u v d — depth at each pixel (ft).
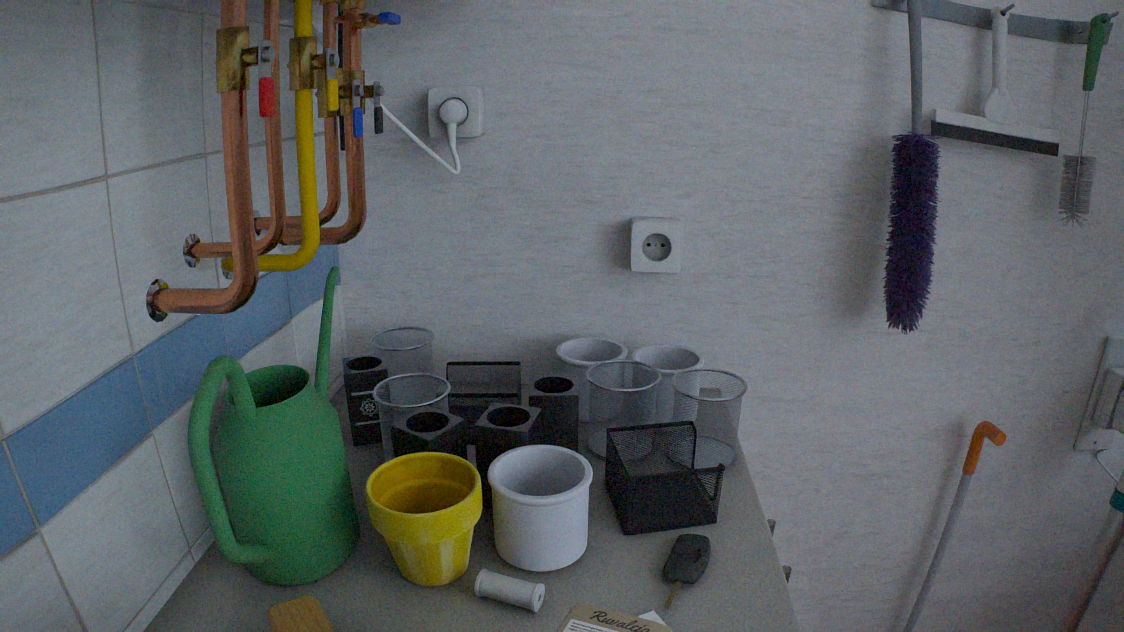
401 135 2.828
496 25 2.639
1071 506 3.257
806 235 2.850
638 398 2.635
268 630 1.539
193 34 1.648
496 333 3.114
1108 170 2.568
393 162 2.872
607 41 2.633
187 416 1.787
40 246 1.142
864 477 3.252
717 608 1.688
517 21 2.627
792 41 2.562
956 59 2.491
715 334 3.040
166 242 1.660
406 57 2.706
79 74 1.201
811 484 3.283
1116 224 2.655
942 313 2.916
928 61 2.515
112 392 1.420
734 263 2.920
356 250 3.023
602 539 2.016
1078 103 2.477
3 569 1.038
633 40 2.624
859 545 3.409
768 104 2.669
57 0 1.111
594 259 2.962
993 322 2.905
